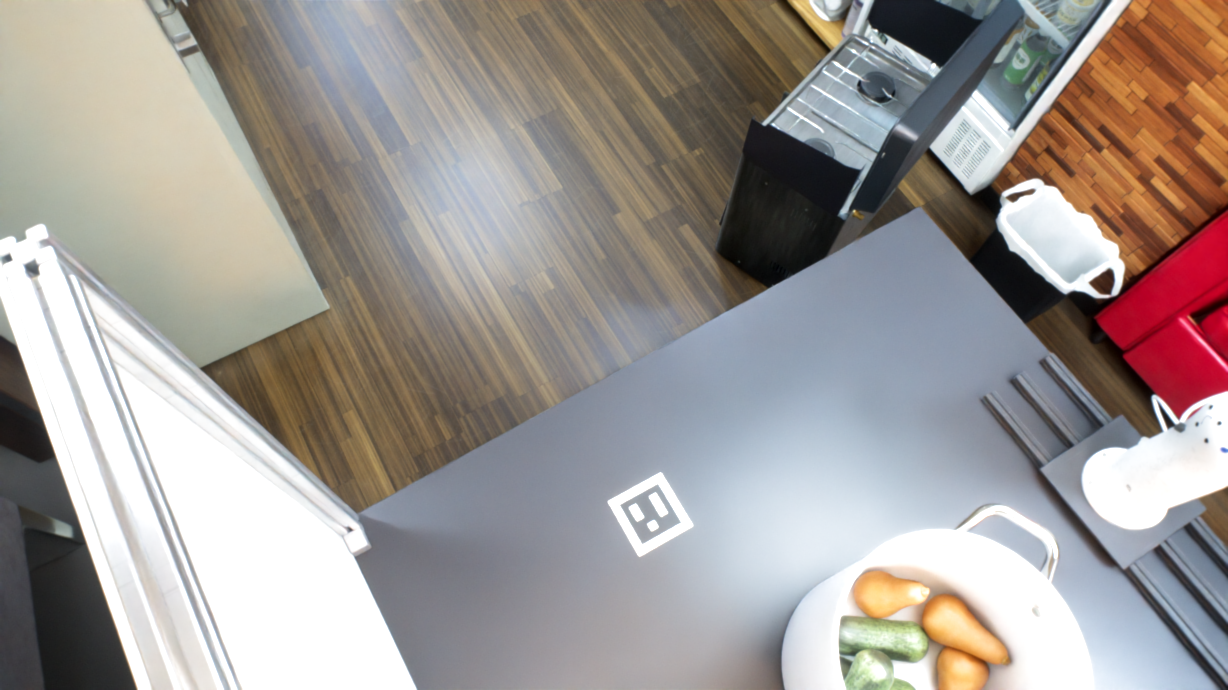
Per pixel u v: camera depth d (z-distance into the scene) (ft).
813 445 4.301
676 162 8.420
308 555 3.028
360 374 7.384
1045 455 4.238
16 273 1.655
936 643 3.895
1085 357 7.619
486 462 4.223
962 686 3.649
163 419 2.175
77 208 5.251
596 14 9.228
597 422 4.326
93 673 6.323
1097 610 3.991
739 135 8.580
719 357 4.496
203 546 1.957
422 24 9.107
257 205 6.049
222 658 1.426
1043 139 7.326
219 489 2.343
